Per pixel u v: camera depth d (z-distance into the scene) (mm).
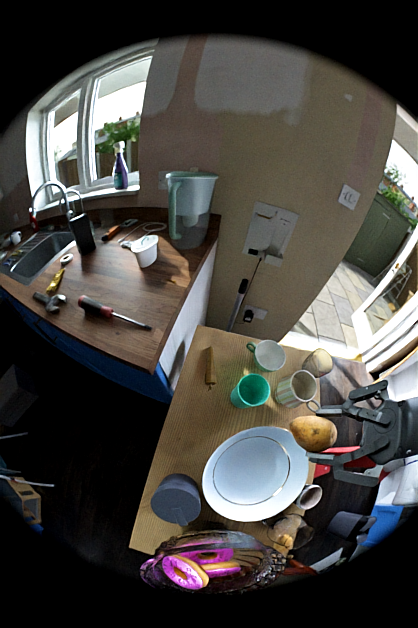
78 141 346
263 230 607
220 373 438
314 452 130
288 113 208
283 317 985
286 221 549
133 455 706
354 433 850
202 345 487
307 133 252
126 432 799
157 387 474
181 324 438
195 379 418
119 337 285
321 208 463
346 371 1273
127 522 317
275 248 656
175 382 549
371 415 102
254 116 254
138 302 346
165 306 348
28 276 507
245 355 482
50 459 431
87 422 759
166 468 257
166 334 323
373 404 1016
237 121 283
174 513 125
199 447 305
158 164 454
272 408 384
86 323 290
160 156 425
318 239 567
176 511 129
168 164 454
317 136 246
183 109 252
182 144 382
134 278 394
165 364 365
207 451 300
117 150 405
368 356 1294
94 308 290
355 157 240
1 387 408
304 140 279
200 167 456
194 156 421
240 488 232
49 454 455
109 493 455
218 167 447
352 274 2770
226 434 333
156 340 294
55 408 724
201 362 452
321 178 372
